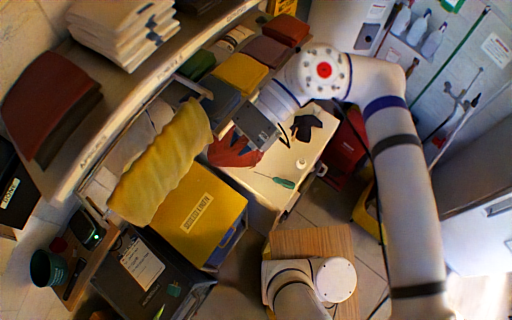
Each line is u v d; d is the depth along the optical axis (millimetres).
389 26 1072
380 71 400
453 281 1868
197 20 401
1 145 331
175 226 1104
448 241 1551
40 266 635
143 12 287
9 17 207
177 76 549
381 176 382
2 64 257
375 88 398
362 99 427
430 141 1710
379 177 389
